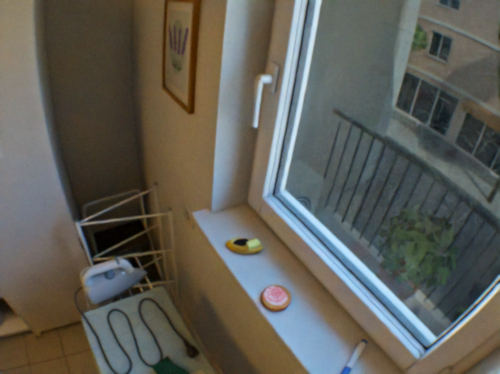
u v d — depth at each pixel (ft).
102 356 2.489
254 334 2.930
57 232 3.799
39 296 4.180
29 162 3.017
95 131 4.934
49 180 3.321
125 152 5.549
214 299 3.787
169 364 2.502
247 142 2.729
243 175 2.953
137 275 3.359
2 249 3.312
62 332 5.019
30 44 2.274
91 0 3.512
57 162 3.589
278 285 2.339
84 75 4.225
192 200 3.448
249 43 2.126
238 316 3.186
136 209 6.493
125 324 2.861
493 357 0.978
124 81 4.716
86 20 3.678
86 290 2.914
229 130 2.537
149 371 2.473
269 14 2.045
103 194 5.779
